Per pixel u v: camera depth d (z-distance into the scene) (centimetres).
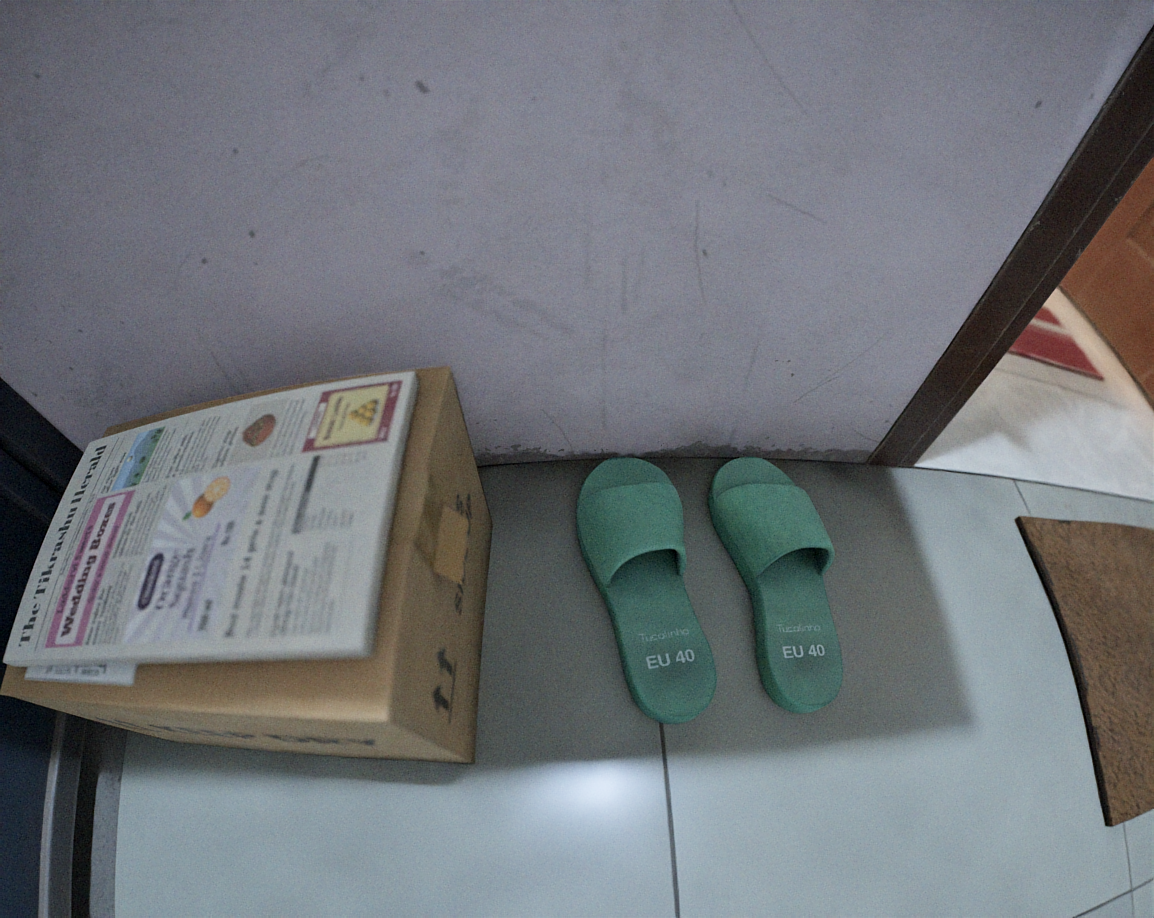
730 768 39.7
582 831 38.3
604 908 36.2
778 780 39.3
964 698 41.2
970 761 39.1
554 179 22.8
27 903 28.5
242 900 35.9
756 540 41.2
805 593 42.2
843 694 41.6
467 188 22.9
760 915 35.6
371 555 22.5
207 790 39.1
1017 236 21.8
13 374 25.6
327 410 26.1
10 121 10.0
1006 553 46.9
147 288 23.9
